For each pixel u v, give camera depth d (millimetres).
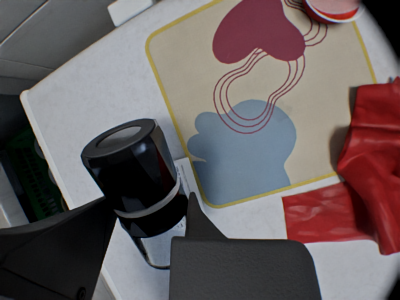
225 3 204
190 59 226
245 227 255
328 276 241
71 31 345
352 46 182
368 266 225
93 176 115
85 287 113
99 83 262
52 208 683
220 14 207
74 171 302
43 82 285
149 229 124
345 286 238
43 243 83
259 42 204
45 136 302
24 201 707
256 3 196
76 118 282
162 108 249
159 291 312
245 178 239
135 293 325
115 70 253
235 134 231
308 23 188
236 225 258
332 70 192
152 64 237
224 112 229
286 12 191
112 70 254
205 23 213
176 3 219
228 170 242
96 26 362
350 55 184
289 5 189
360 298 235
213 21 211
